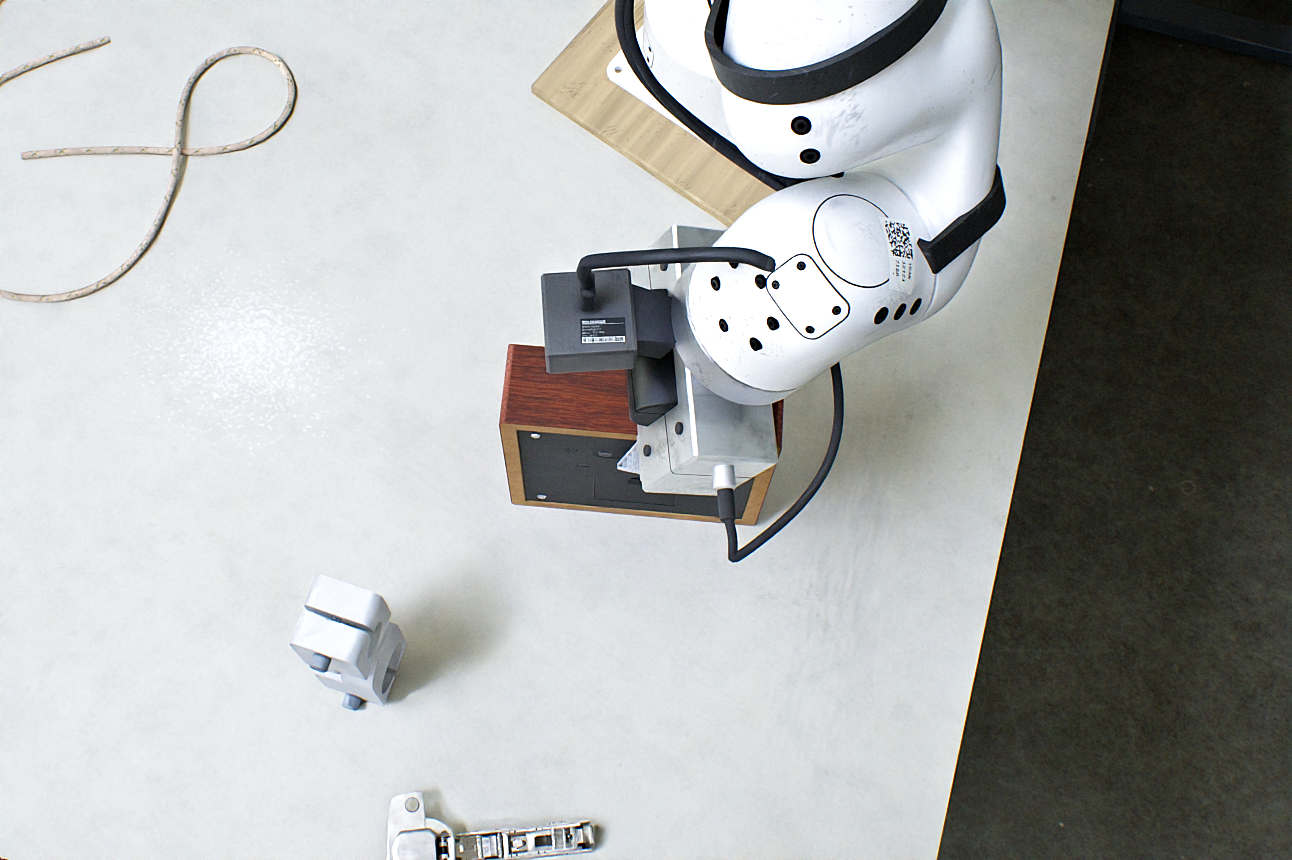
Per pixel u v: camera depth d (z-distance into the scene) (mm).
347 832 896
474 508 970
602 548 958
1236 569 1715
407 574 955
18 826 901
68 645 942
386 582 953
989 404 990
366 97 1089
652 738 913
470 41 1105
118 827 900
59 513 975
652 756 909
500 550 959
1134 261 1864
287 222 1052
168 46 1109
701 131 728
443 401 999
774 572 950
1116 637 1689
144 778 910
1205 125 1935
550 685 926
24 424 999
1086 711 1659
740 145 647
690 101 1027
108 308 1030
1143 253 1868
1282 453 1766
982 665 1680
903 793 898
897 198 689
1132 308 1840
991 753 1644
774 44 611
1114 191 1902
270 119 1084
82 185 1067
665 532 961
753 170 731
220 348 1017
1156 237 1876
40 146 1079
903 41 607
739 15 624
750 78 612
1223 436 1776
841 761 905
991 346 1005
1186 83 1959
